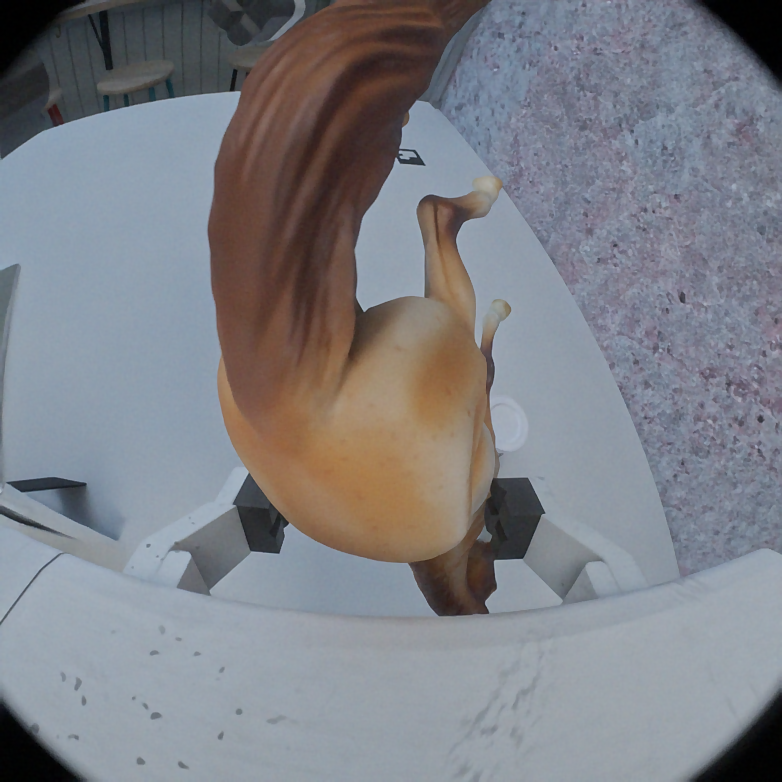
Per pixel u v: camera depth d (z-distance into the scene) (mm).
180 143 486
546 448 465
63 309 332
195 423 345
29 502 146
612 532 449
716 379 387
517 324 535
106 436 307
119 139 454
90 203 392
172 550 60
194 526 68
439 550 63
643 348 501
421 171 623
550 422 484
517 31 472
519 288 570
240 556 80
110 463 299
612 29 314
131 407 327
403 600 340
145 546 59
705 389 407
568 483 456
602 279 544
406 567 355
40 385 294
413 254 523
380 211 541
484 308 525
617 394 557
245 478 86
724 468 386
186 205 440
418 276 509
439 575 115
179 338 371
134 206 414
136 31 831
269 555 320
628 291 502
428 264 76
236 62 892
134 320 360
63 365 312
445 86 728
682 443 457
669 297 434
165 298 382
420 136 685
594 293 568
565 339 560
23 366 291
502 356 500
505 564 386
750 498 342
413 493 51
